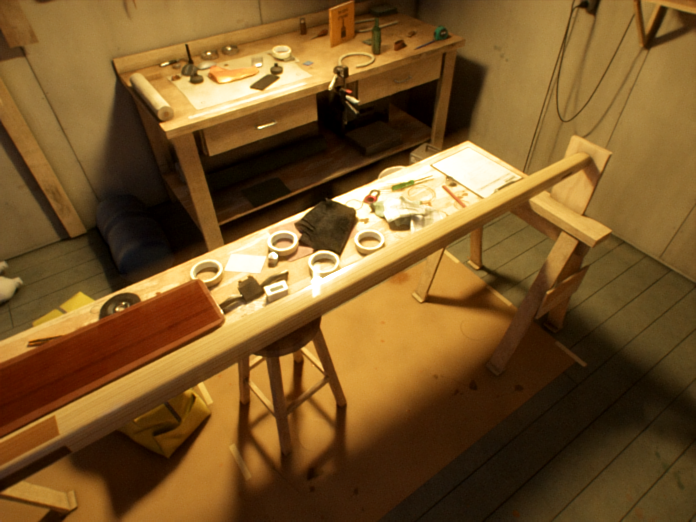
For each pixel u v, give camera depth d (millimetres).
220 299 1367
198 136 2137
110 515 1680
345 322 2289
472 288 2438
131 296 1366
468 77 3137
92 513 1685
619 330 2235
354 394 2009
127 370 1126
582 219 1635
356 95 2488
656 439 1853
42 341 1259
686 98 2120
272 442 1862
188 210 2581
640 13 1971
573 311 2321
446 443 1850
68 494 1721
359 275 1137
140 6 2290
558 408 1952
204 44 2550
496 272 2520
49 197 2530
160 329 1212
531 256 2605
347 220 1567
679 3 1781
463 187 1748
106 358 1151
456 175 1798
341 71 2261
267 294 1332
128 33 2328
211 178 2642
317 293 1096
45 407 1059
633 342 2184
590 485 1732
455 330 2245
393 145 3028
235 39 2632
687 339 2193
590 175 1553
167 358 970
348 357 2143
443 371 2084
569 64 2512
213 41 2568
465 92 3215
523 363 2109
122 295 1369
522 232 2751
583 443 1845
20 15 2000
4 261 2518
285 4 2704
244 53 2565
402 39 2686
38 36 2128
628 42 2224
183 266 1466
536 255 2610
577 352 2149
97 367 1132
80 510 1693
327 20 2895
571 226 1617
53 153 2450
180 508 1693
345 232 1544
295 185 2739
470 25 2947
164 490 1738
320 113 3311
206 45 2559
